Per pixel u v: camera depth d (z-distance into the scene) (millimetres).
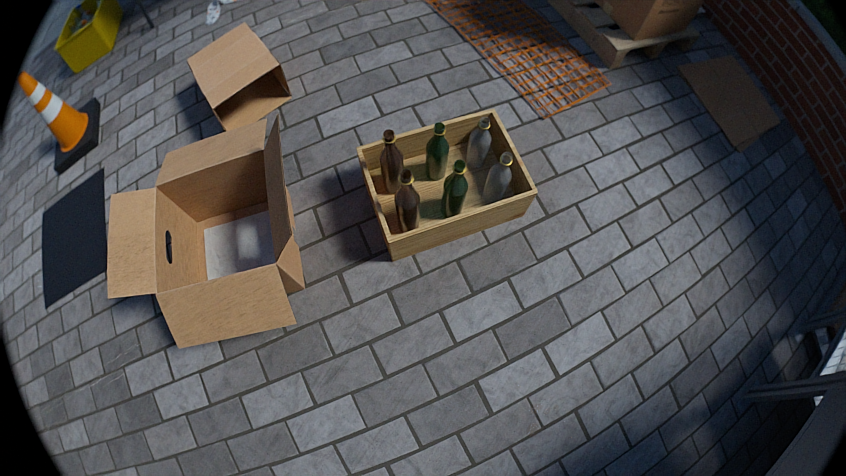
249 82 1084
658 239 1172
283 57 1348
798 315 1102
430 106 1290
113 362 922
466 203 1136
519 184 1094
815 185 1338
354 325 1037
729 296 1116
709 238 1187
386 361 1010
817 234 1238
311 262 1089
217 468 856
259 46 1140
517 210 1096
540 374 1017
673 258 1152
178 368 947
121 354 935
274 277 823
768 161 1346
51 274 986
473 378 1006
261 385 961
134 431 855
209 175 921
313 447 914
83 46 1238
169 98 1273
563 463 930
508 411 978
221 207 1081
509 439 951
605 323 1071
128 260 768
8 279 946
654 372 1025
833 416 508
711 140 1342
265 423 923
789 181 1322
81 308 964
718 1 1539
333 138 1228
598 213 1191
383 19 1436
